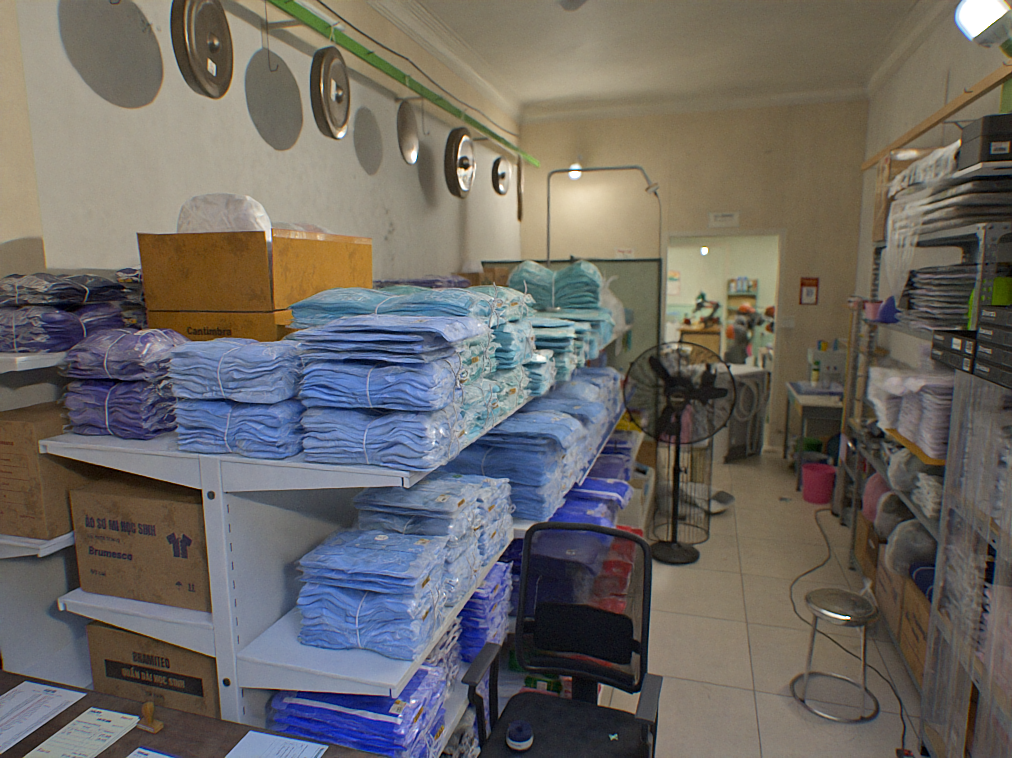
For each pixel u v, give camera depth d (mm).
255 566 1756
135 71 2410
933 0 4242
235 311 2012
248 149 3013
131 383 1754
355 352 1446
